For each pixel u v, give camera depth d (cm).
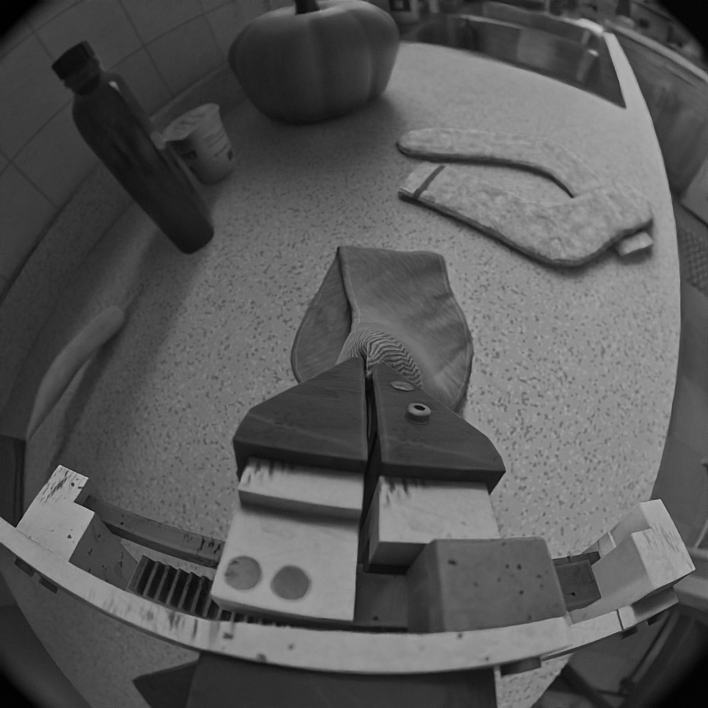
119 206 32.6
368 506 6.7
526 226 22.1
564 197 23.7
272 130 33.8
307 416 6.8
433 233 24.0
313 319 22.6
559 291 20.6
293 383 21.3
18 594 17.2
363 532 6.8
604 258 21.0
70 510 5.1
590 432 16.9
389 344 12.6
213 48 30.3
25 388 26.5
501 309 20.9
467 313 21.2
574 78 49.5
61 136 21.5
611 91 31.1
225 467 20.0
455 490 5.7
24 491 21.7
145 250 29.4
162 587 5.5
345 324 22.0
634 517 5.2
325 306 22.8
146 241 29.9
